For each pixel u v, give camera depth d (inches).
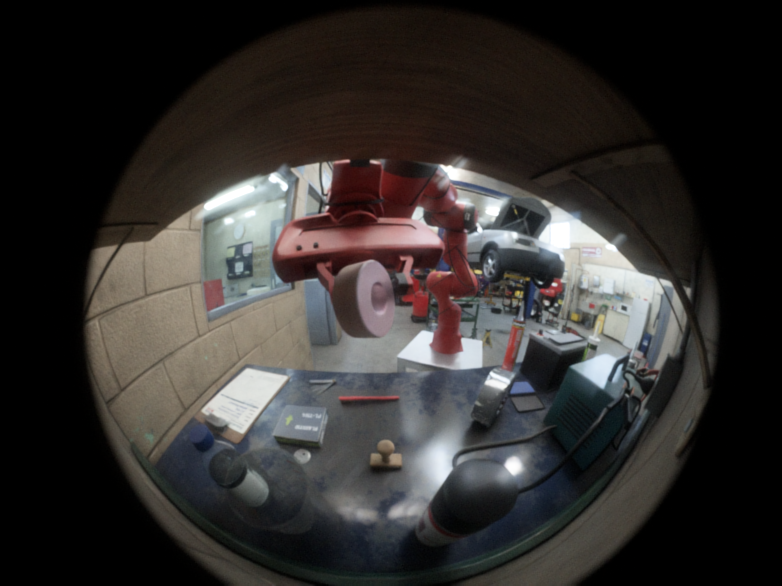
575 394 10.15
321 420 13.90
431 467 11.09
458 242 26.68
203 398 14.44
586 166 2.21
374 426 15.31
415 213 289.24
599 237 129.96
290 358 47.78
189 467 4.04
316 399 18.02
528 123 1.97
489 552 3.39
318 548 3.79
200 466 5.00
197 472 4.28
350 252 6.71
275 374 21.00
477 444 12.93
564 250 203.18
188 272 12.62
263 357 33.98
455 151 4.43
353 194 7.83
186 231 10.46
